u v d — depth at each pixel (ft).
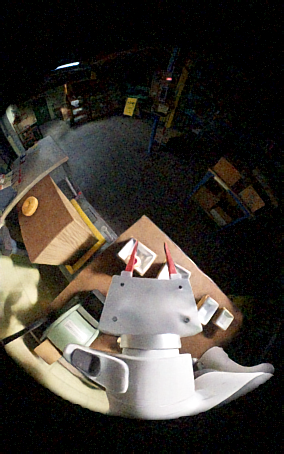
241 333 1.145
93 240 1.982
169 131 6.125
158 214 4.862
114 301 0.379
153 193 5.198
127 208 4.686
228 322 1.117
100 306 0.936
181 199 5.405
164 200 5.176
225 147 11.167
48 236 0.953
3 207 0.886
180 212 5.122
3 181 0.749
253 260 5.208
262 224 6.742
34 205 0.934
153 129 4.605
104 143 6.141
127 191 4.976
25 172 1.283
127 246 1.269
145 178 5.447
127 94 11.216
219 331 1.156
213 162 7.817
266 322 2.743
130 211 4.665
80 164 5.117
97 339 0.887
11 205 1.018
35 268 1.570
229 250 5.013
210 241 4.937
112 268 1.278
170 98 2.497
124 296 0.409
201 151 8.122
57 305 0.926
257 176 4.006
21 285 0.881
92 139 6.219
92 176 4.945
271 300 3.803
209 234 5.054
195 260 4.482
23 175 1.249
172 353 0.192
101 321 0.289
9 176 0.898
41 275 1.638
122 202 4.738
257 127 14.867
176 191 5.525
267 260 5.587
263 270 5.178
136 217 4.625
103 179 4.987
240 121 18.081
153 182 5.444
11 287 0.628
